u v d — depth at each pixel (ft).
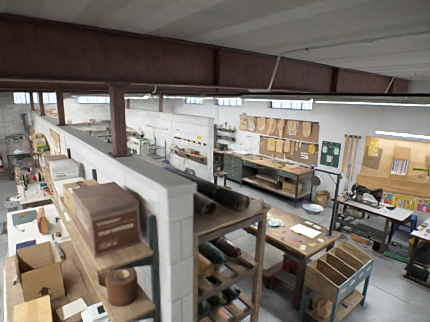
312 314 10.047
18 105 28.105
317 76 10.114
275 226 12.173
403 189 17.163
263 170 26.847
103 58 5.427
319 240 10.981
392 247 15.070
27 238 11.091
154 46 6.028
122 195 4.650
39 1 3.661
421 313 10.700
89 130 32.597
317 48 6.593
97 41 5.292
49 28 4.762
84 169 8.317
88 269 5.621
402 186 17.189
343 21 4.425
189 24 4.835
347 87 11.676
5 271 8.551
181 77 6.608
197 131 18.652
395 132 17.121
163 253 4.356
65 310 7.044
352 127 19.324
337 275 9.689
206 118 17.559
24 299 6.871
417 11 3.812
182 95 27.947
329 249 11.720
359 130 18.958
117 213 4.255
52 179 7.999
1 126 27.568
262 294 11.802
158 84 6.036
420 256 12.475
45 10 4.049
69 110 31.233
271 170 26.017
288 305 11.163
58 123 12.783
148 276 5.083
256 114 26.597
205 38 5.979
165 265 4.361
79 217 4.733
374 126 18.126
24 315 6.242
